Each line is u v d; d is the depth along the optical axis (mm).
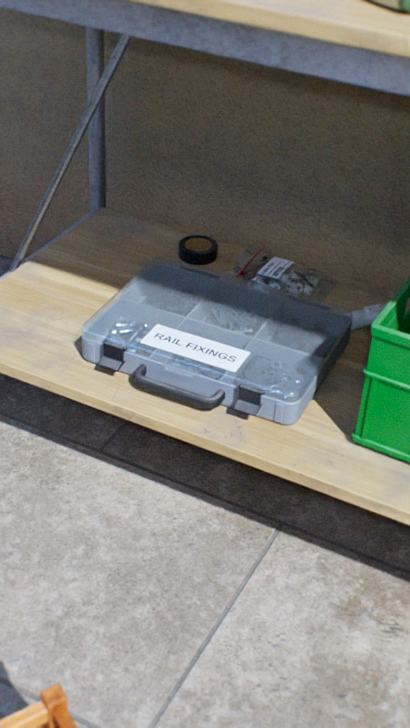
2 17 1666
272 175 1580
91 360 1278
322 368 1241
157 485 1440
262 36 854
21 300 1400
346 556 1345
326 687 1173
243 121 1555
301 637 1231
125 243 1547
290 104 1503
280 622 1248
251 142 1567
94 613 1246
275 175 1578
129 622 1237
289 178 1569
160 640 1217
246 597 1278
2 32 1682
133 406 1218
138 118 1643
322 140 1509
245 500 1423
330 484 1122
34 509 1389
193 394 1199
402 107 1425
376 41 780
